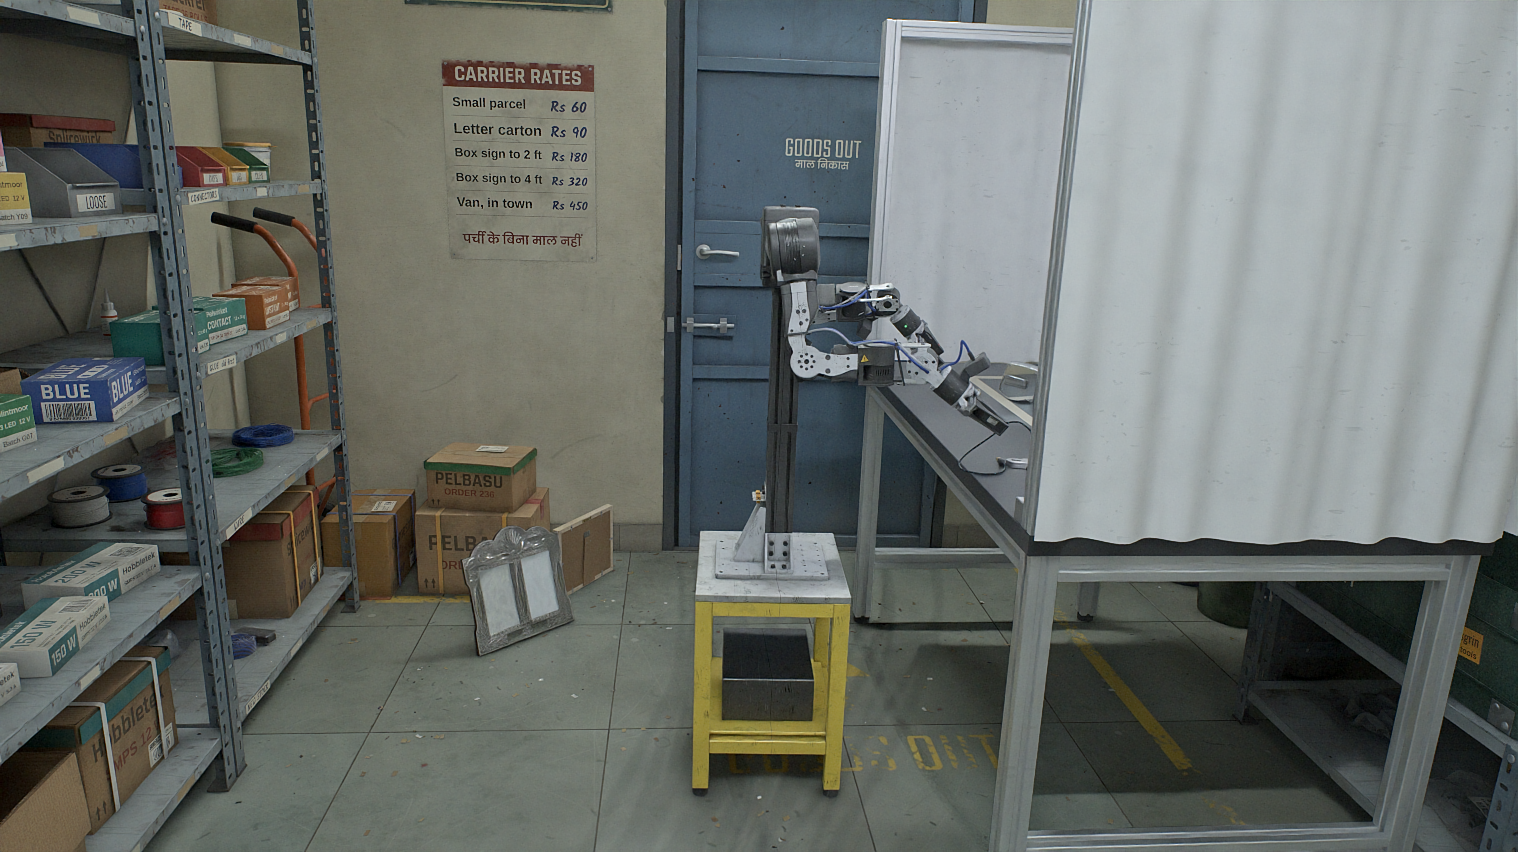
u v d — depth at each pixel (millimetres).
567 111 3097
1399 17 1345
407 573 3224
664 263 3250
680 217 3248
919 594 3211
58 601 1737
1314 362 1453
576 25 3040
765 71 3117
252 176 2363
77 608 1714
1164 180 1370
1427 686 1662
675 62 3089
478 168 3120
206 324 2115
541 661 2706
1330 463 1512
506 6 3006
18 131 1863
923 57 2659
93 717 1761
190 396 1935
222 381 3071
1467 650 1827
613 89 3095
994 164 2753
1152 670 2767
